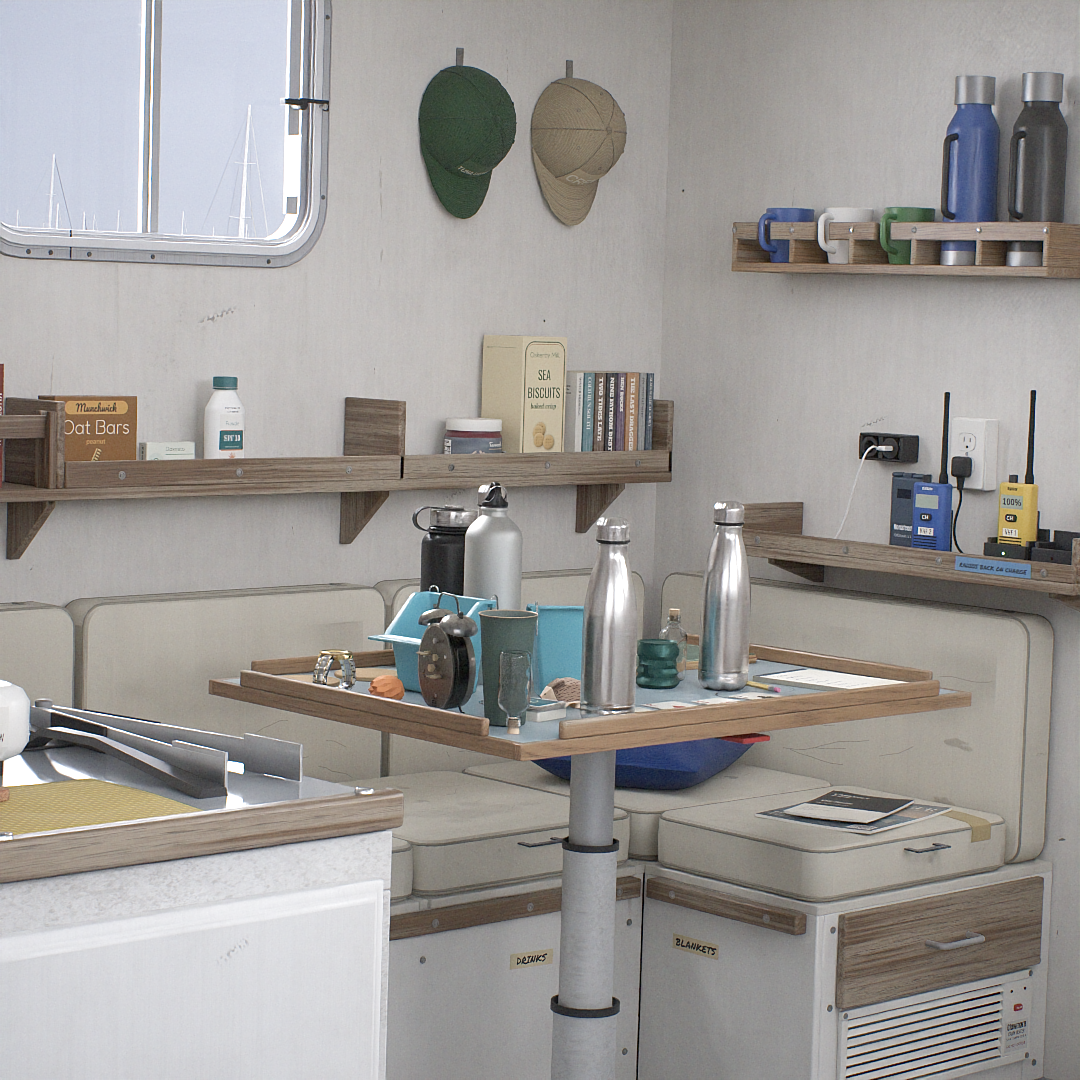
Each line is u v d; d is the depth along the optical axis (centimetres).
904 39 465.3
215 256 439.9
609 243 499.5
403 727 343.2
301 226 451.1
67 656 417.0
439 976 407.9
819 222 463.4
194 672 432.8
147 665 426.7
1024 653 440.0
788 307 486.8
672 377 508.8
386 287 464.9
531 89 483.5
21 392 418.0
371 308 463.0
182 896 174.8
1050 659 443.9
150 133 431.8
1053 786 447.3
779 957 414.8
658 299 509.2
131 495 415.2
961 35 456.3
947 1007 431.2
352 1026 182.7
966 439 453.7
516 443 473.0
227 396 434.6
